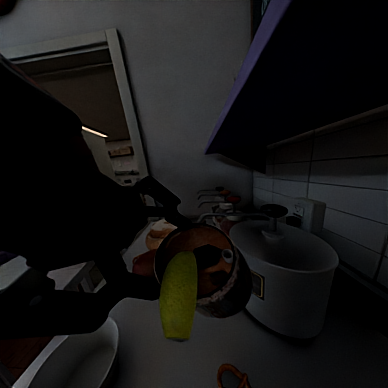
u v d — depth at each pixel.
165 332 0.063
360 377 0.162
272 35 0.070
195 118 0.604
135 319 0.248
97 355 0.200
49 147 0.068
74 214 0.078
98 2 0.513
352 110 0.190
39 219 0.054
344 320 0.221
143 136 0.641
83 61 0.602
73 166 0.071
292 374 0.169
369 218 0.222
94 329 0.068
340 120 0.247
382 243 0.210
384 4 0.060
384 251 0.210
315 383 0.161
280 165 0.436
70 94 1.668
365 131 0.214
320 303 0.177
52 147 0.070
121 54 0.541
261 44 0.079
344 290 0.248
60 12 0.529
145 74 0.569
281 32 0.069
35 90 0.053
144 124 0.626
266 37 0.074
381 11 0.062
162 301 0.073
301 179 0.356
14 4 0.532
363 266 0.239
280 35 0.070
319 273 0.158
